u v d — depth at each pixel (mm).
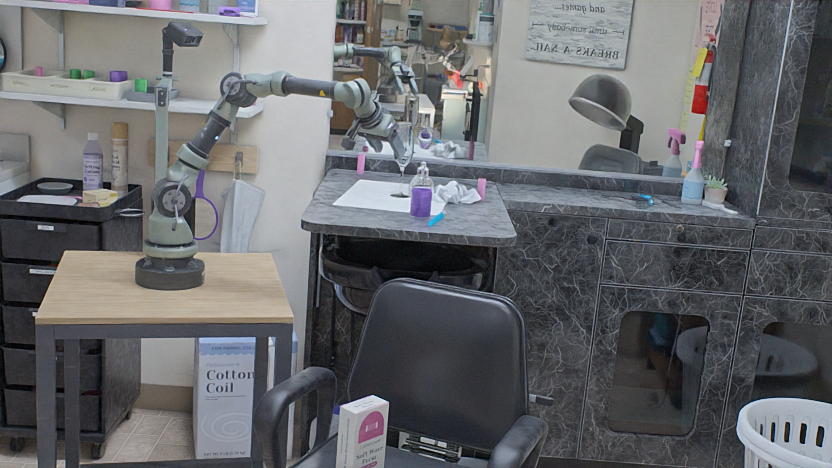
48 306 2082
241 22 2802
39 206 2767
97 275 2335
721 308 2910
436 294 2154
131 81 2980
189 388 3362
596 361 2953
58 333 2028
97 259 2472
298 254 3250
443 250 2786
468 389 2124
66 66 3108
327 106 3132
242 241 3192
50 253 2807
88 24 3076
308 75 3109
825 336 3178
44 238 2795
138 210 2894
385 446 2172
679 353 3263
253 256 2622
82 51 3097
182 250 2268
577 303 2909
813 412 2858
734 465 3031
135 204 3071
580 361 2953
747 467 2698
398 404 2192
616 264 2880
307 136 3155
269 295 2286
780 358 3264
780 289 2894
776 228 2850
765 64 2867
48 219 3149
